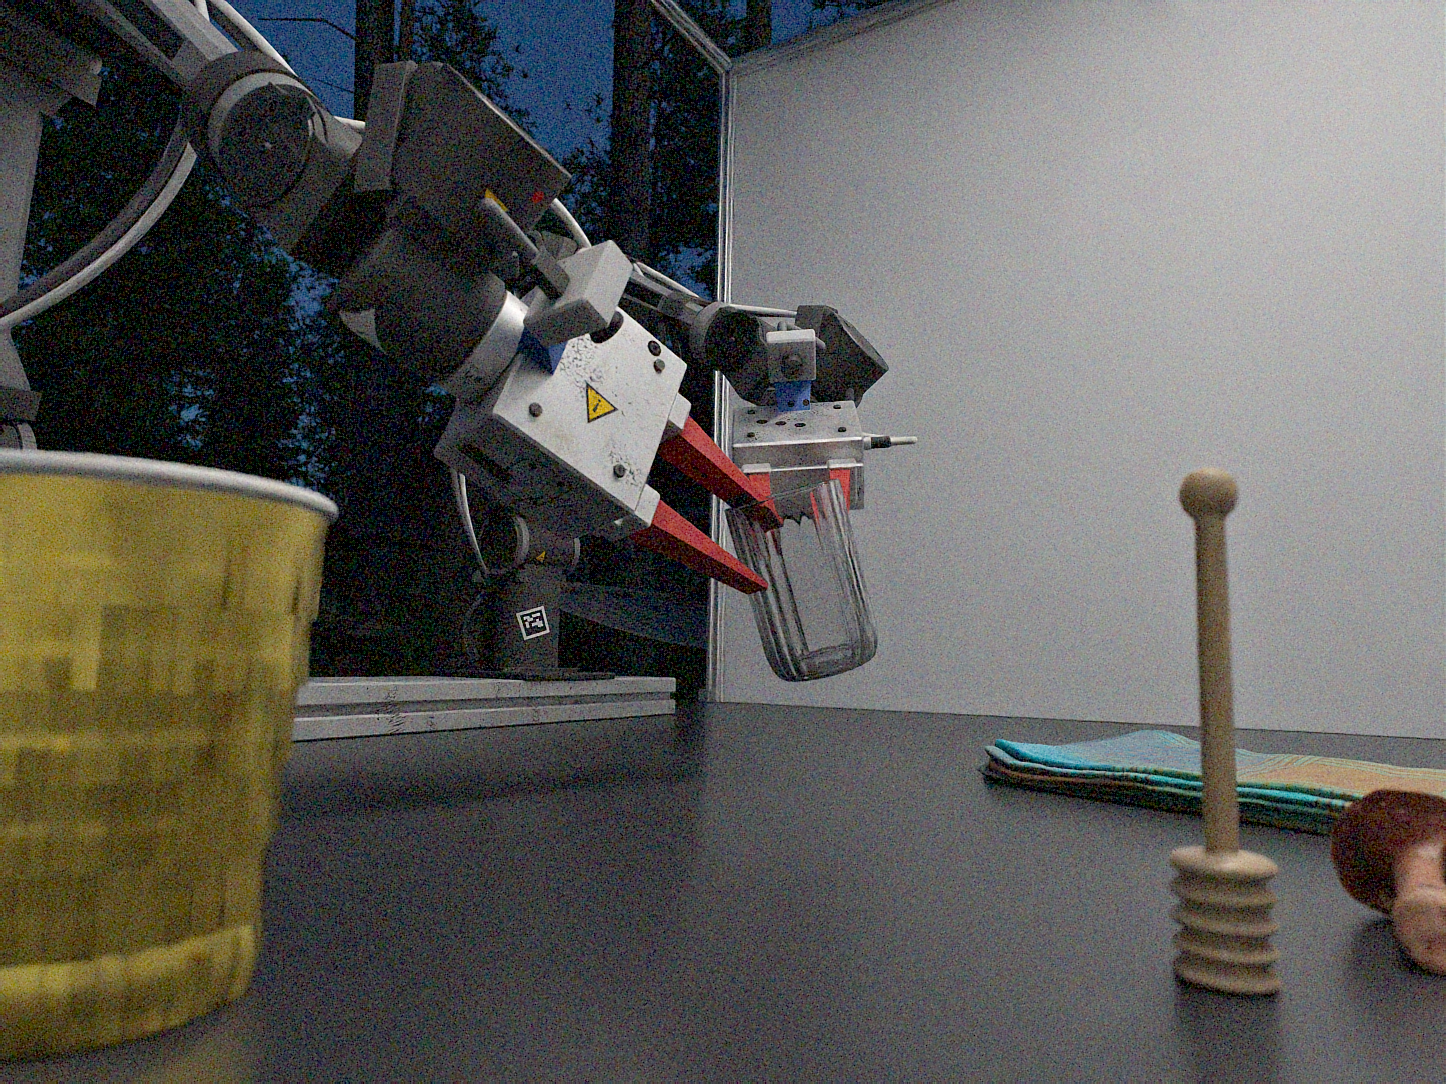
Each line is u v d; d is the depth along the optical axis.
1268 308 1.040
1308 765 0.510
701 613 2.846
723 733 0.809
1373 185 1.001
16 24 0.532
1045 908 0.257
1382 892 0.258
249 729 0.174
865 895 0.267
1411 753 0.760
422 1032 0.165
